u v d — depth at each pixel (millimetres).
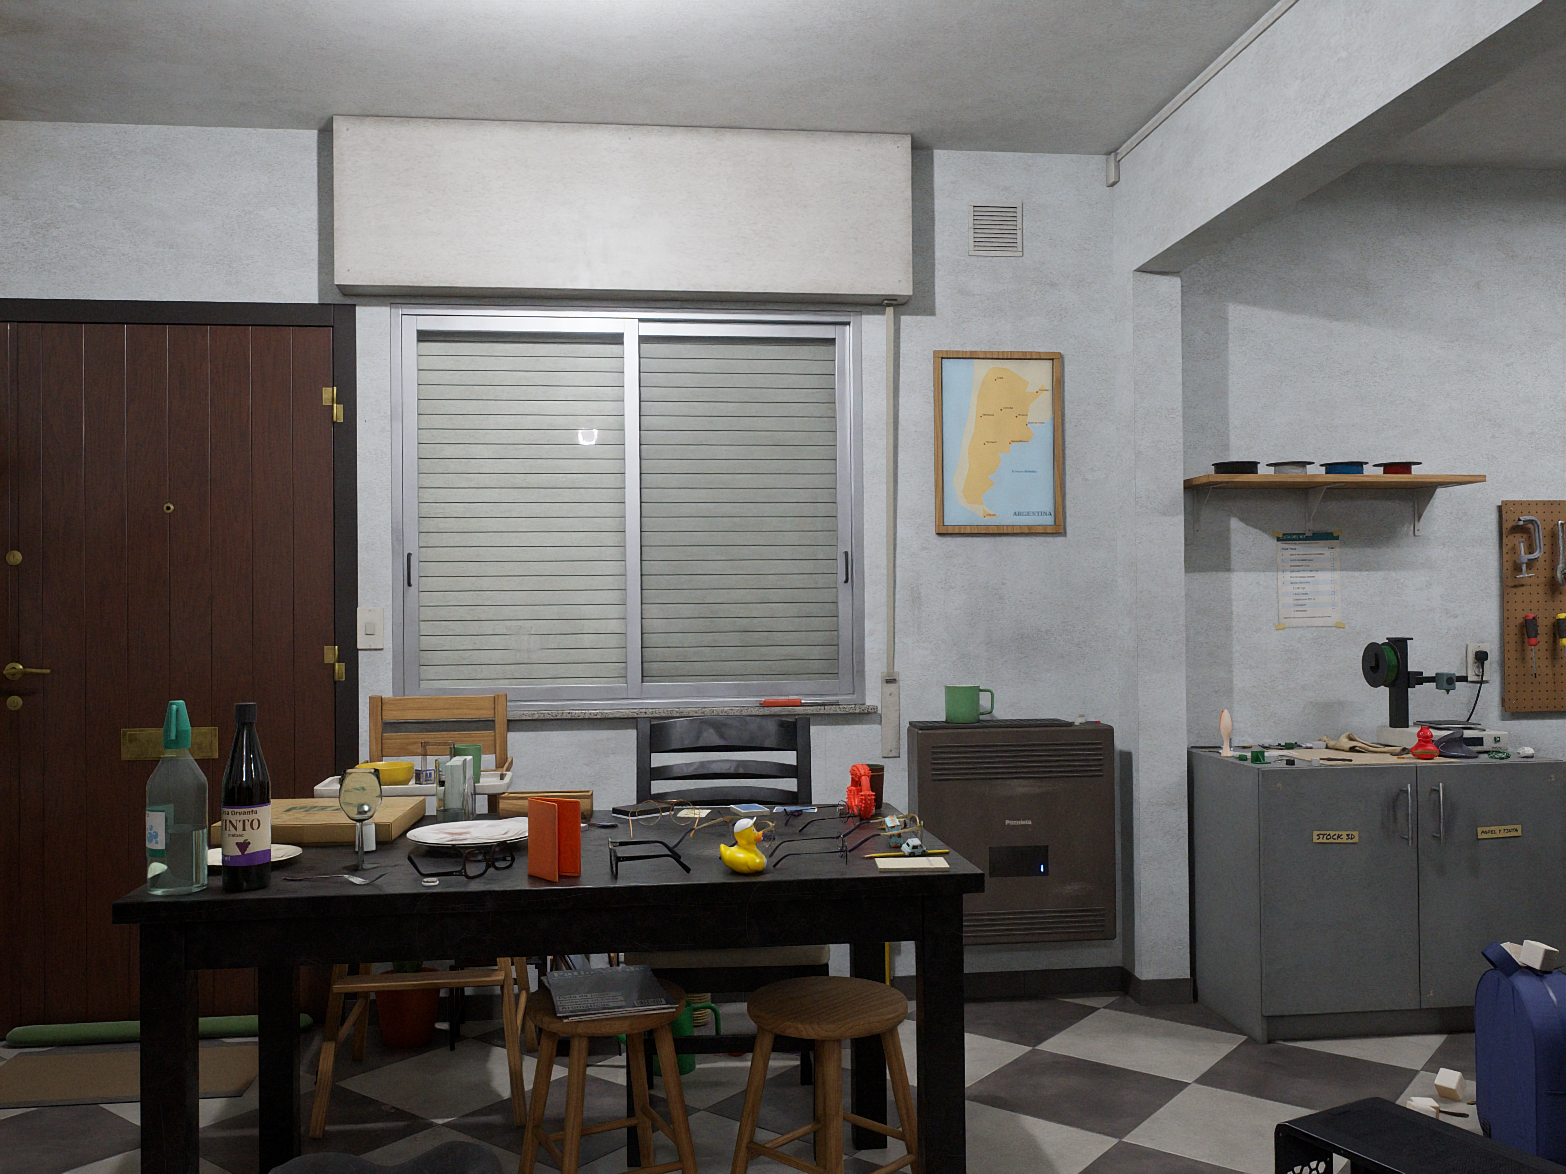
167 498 3710
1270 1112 3049
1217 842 3767
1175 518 3902
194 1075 2103
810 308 3932
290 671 3744
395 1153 2867
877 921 2198
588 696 3856
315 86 3454
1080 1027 3674
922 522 3965
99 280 3695
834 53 3280
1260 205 3264
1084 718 3937
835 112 3672
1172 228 3613
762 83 3463
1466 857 3572
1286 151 2993
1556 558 4185
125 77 3384
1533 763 3598
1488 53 2368
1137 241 3857
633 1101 2785
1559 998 2693
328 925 2094
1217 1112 3052
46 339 3677
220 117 3664
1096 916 3839
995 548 3991
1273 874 3506
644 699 3885
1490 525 4182
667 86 3477
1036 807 3822
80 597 3680
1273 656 4091
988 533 3989
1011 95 3562
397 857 2368
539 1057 2512
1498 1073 2806
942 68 3378
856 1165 2783
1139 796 3879
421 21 3079
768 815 2802
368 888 2107
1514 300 4200
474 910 2086
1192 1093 3171
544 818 2165
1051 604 4009
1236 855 3651
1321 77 2842
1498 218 4197
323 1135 2957
